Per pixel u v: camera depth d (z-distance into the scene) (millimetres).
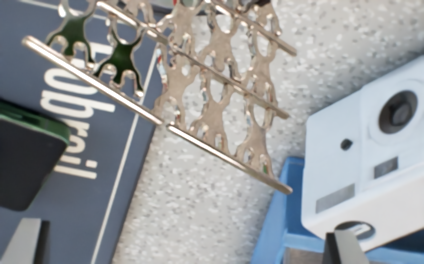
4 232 652
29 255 234
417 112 485
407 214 497
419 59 504
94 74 350
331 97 538
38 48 337
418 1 483
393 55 511
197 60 378
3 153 573
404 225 504
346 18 495
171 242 651
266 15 414
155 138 575
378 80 518
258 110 550
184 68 531
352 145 511
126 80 536
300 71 525
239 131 564
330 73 524
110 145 577
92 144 578
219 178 597
